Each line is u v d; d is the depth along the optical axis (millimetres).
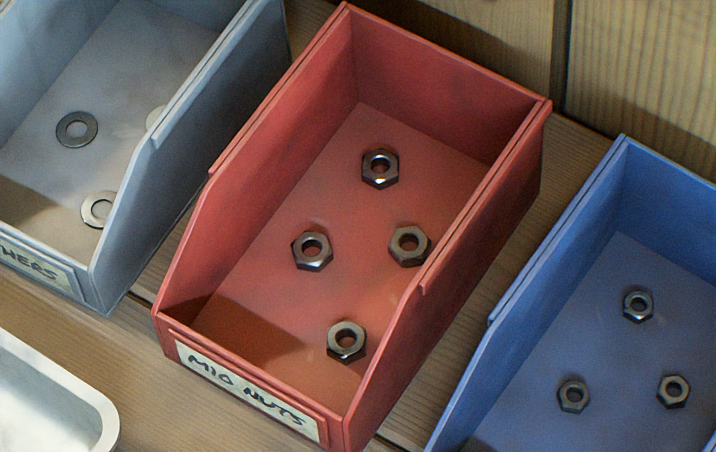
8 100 808
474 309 749
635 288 735
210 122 771
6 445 756
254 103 803
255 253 776
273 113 725
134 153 726
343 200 780
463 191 771
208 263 748
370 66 767
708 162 751
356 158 788
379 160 780
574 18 729
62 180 811
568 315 736
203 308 768
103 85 830
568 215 677
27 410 762
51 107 830
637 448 704
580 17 726
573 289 736
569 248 692
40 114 829
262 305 764
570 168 771
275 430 741
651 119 754
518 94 708
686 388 705
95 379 767
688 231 708
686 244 717
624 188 716
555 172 771
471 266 730
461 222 684
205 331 763
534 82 790
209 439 745
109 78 831
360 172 784
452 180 774
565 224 675
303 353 750
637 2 691
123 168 807
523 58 779
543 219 762
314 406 698
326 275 765
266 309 763
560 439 712
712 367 713
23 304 790
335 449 723
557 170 772
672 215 707
